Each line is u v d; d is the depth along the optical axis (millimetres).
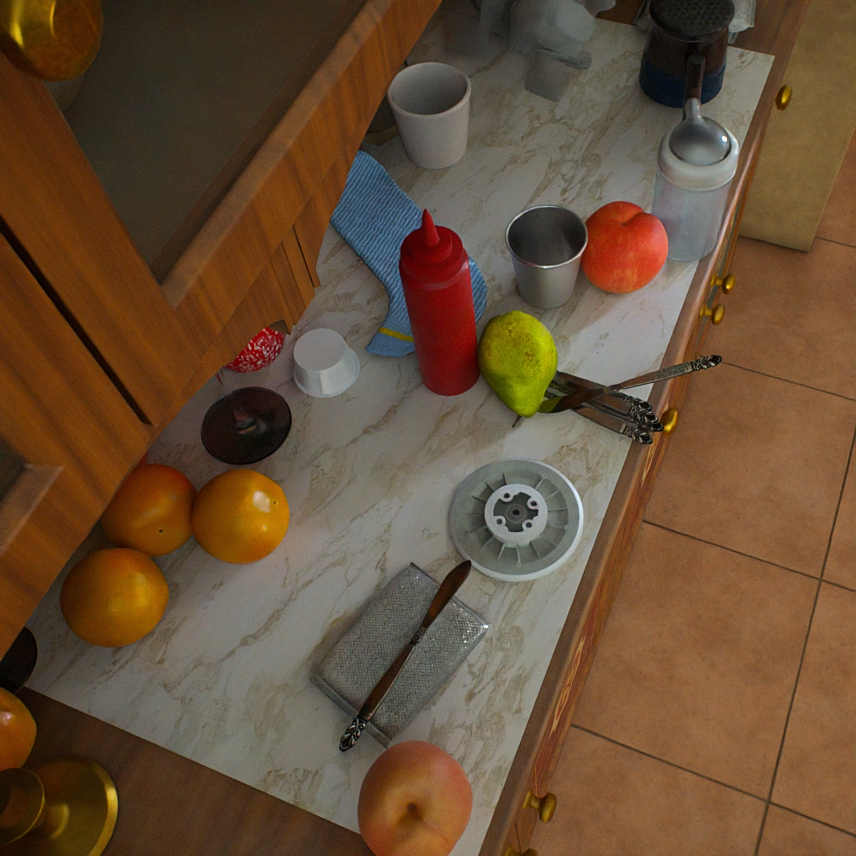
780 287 1982
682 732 1521
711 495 1737
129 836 649
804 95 1703
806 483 1742
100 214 309
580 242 835
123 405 353
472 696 688
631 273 824
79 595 667
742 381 1864
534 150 978
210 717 688
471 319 751
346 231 923
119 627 669
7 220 274
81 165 294
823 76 1657
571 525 749
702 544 1688
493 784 656
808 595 1631
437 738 674
